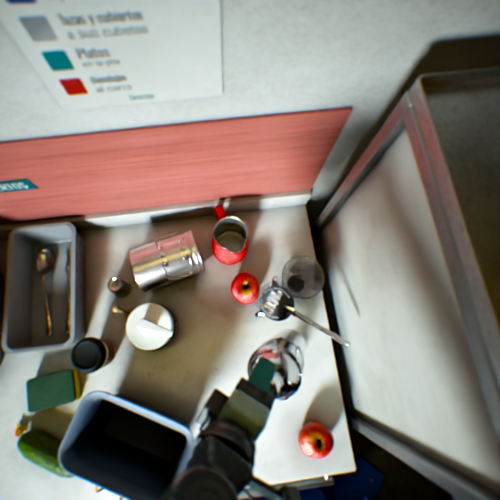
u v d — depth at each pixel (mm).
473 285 320
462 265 333
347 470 670
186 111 463
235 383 707
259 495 703
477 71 370
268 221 800
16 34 323
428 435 454
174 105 448
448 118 374
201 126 490
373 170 519
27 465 659
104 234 782
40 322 725
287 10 337
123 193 656
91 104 422
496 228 342
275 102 469
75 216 729
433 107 377
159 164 573
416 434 484
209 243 783
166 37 346
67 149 498
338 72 428
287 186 725
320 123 520
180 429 560
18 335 676
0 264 758
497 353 302
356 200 594
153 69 383
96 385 699
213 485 282
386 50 404
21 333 686
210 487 279
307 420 692
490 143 367
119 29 331
